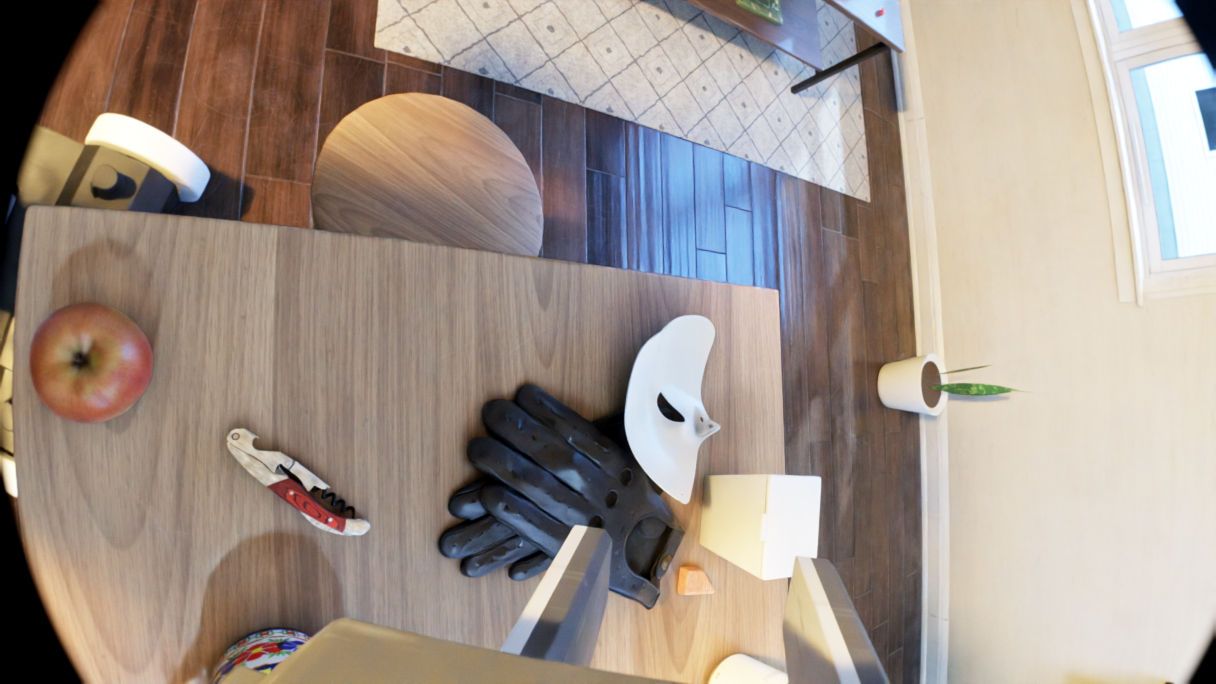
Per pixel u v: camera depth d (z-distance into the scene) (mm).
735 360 633
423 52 1191
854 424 2083
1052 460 1970
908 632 2259
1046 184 1995
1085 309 1889
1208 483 1540
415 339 425
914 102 2424
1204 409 1566
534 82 1356
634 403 500
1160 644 1602
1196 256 1637
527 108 1346
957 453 2272
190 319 337
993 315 2166
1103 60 1766
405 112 722
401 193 718
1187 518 1587
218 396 344
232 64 967
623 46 1531
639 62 1562
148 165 785
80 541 288
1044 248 2006
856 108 2245
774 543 506
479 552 435
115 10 828
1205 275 1560
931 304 2367
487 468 430
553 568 106
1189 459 1598
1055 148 1962
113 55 835
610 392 529
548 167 1372
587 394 513
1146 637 1647
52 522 278
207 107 941
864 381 2141
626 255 1497
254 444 356
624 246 1495
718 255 1707
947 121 2313
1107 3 1808
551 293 498
